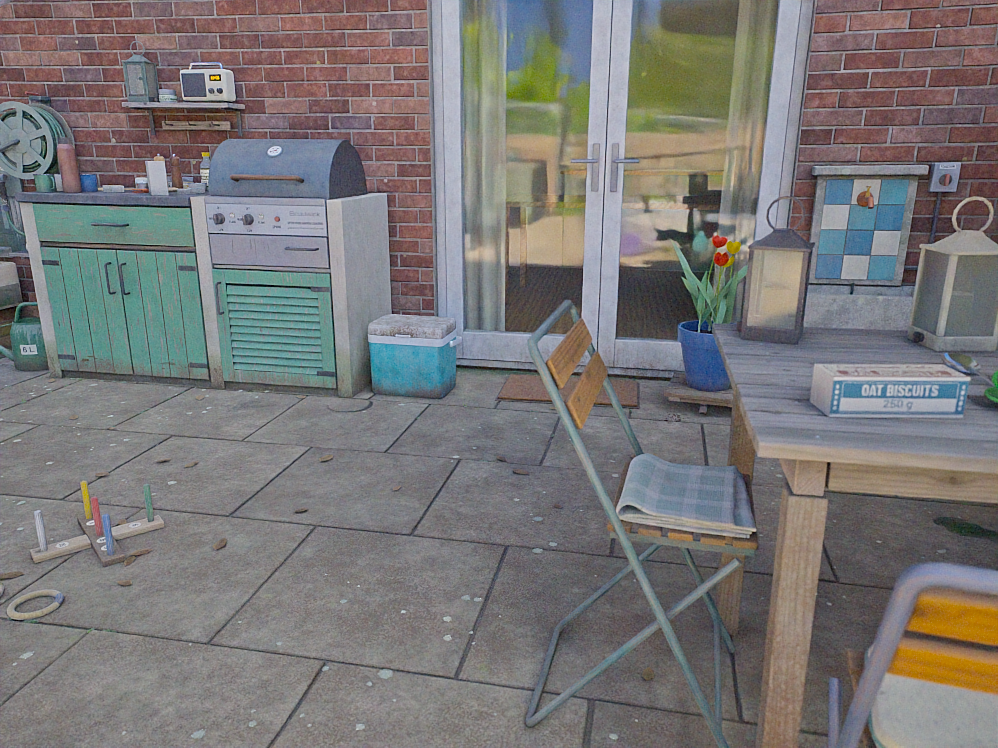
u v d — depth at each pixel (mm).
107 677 1702
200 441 3060
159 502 2533
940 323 1479
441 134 3814
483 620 1901
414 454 2926
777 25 3378
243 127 3957
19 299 4428
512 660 1755
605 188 3709
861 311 3270
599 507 2495
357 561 2171
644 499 1429
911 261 3477
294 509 2481
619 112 3603
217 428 3193
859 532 2347
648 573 2110
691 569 1742
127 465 2832
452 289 4010
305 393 3643
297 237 3412
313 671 1715
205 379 3710
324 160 3389
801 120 3415
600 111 3619
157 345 3712
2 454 2931
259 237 3450
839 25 3285
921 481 1062
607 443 3039
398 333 3522
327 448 2995
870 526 2385
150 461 2867
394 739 1523
